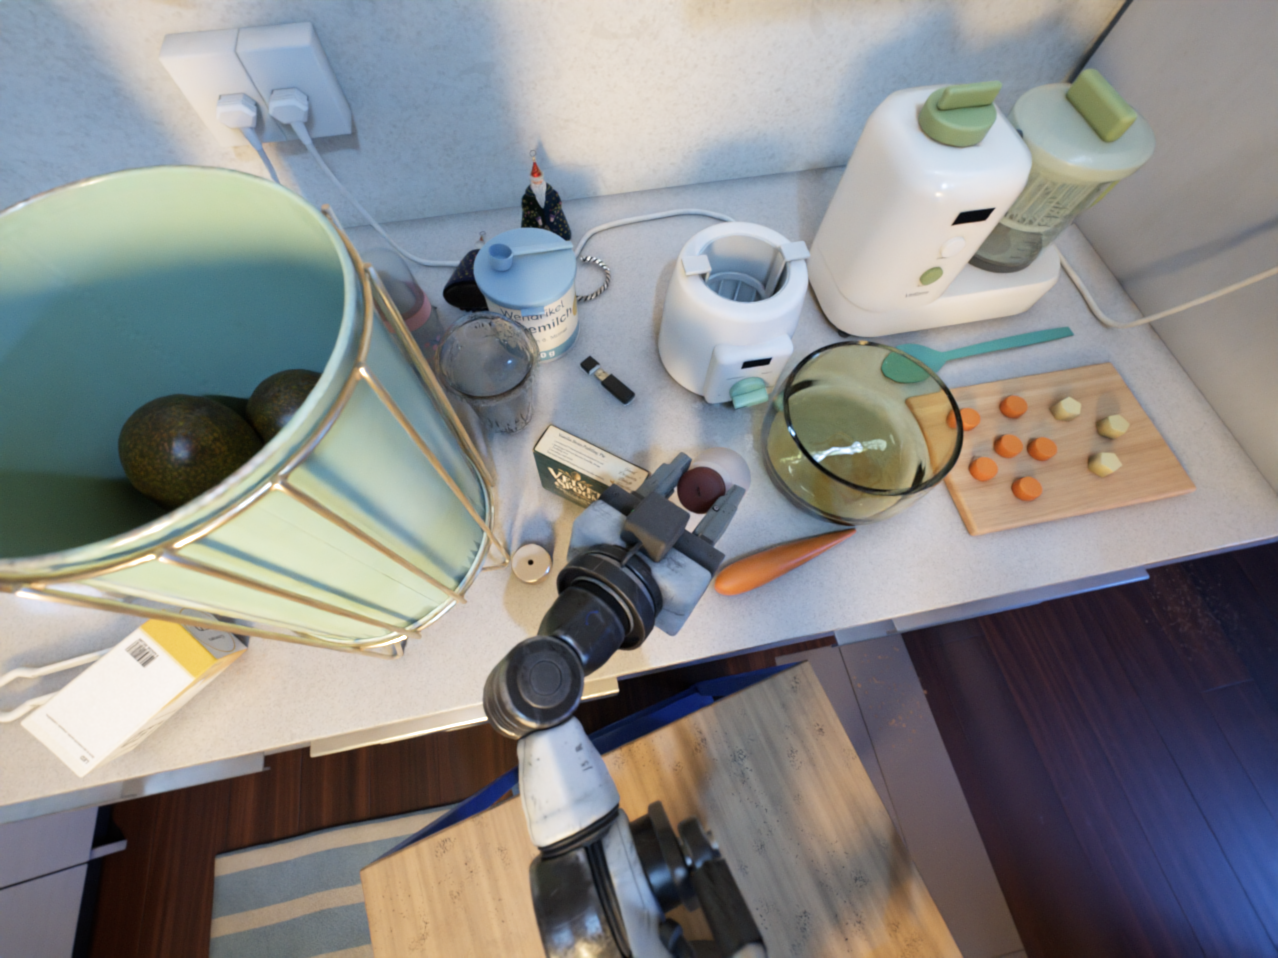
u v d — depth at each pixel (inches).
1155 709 52.11
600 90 24.32
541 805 9.92
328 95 21.00
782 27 23.41
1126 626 55.33
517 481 22.36
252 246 12.01
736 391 21.56
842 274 23.44
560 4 21.07
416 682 19.12
